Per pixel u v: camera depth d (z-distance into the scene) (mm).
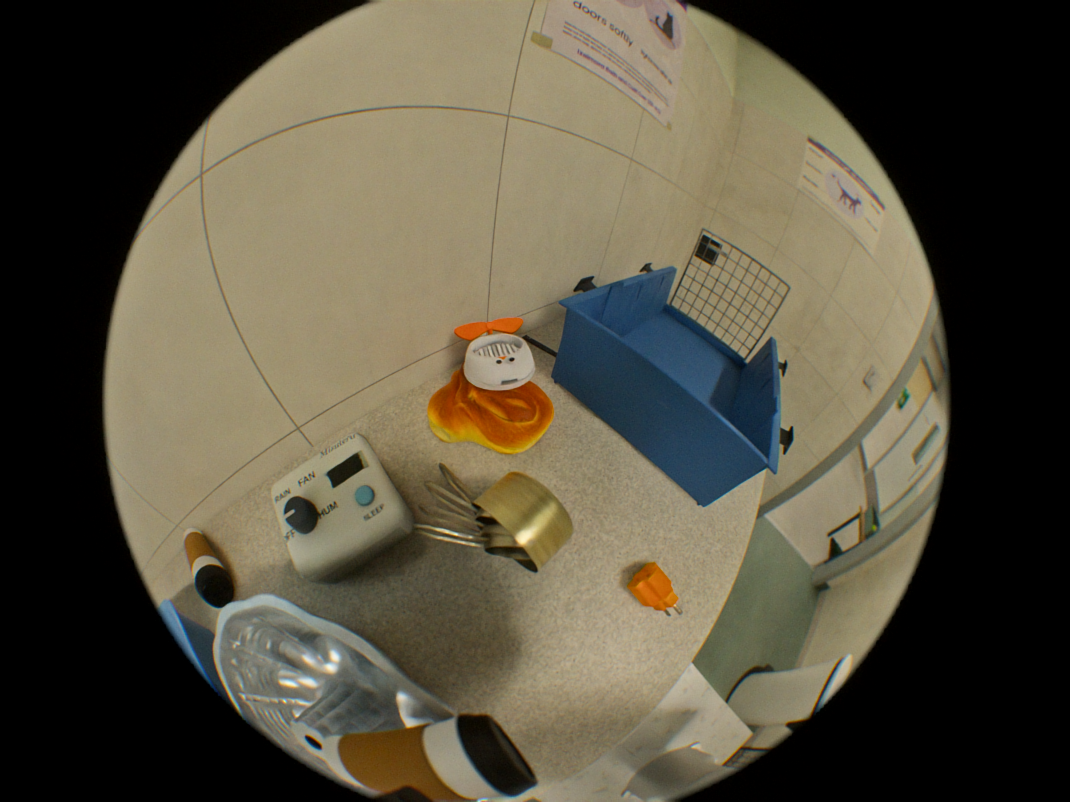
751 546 1023
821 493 1275
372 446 289
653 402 284
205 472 134
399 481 269
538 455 318
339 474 197
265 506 200
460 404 295
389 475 271
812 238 436
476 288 329
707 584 221
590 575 231
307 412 241
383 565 206
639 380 286
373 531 178
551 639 184
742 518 281
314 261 160
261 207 89
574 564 238
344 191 138
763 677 351
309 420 249
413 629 171
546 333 481
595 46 106
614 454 332
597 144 267
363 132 108
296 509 151
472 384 314
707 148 450
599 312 375
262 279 128
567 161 266
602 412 354
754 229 628
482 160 203
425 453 297
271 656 68
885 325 256
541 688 147
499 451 303
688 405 251
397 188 171
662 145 342
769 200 503
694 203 650
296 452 252
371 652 91
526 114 180
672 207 560
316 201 126
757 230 620
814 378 668
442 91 114
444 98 122
